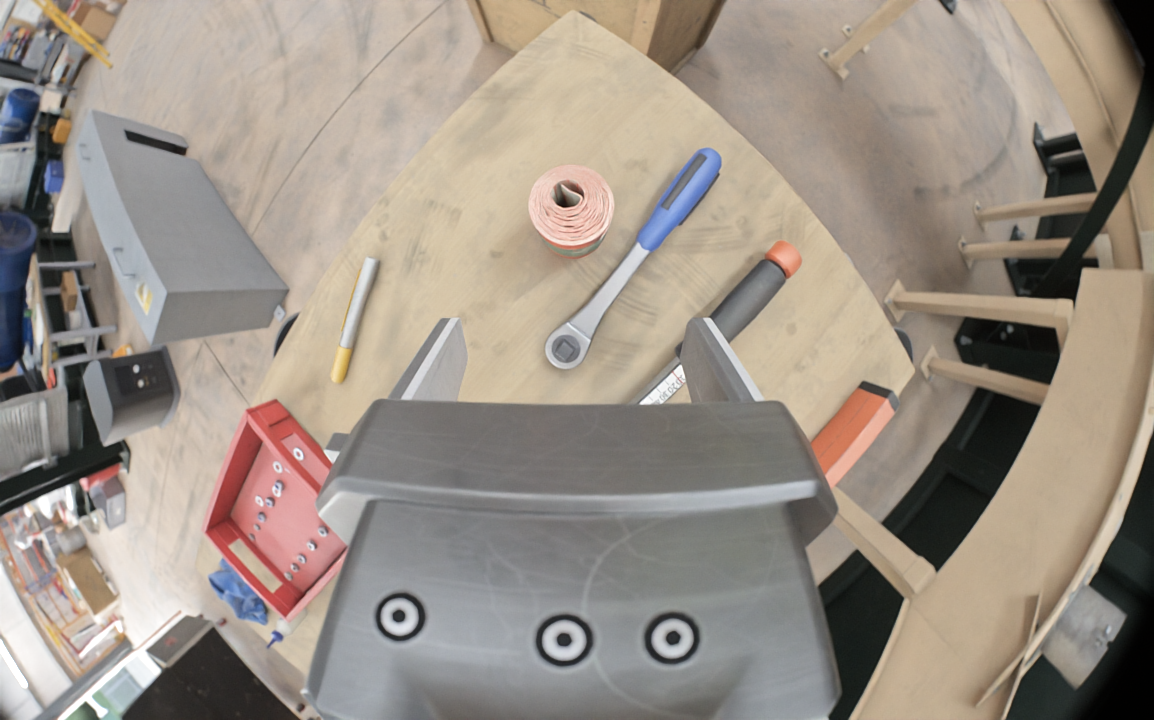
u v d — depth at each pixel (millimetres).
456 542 54
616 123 323
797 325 333
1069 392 244
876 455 1112
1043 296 493
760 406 71
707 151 289
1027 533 230
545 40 315
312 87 1109
